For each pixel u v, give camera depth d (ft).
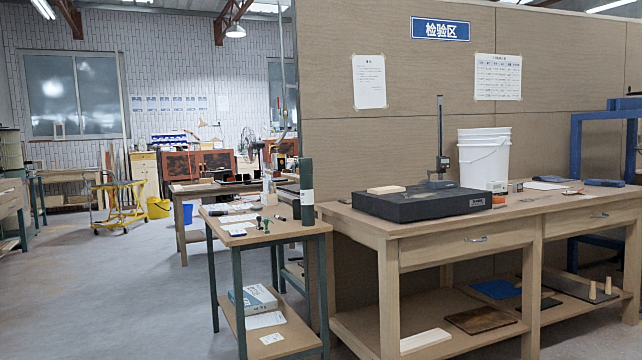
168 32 25.241
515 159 9.276
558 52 9.537
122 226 17.102
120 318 9.068
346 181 7.552
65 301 10.186
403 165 8.039
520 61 9.065
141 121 25.069
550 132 9.667
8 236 16.711
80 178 22.847
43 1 16.584
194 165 25.270
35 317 9.318
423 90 8.074
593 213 6.866
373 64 7.561
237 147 26.812
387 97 7.751
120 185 17.225
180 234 12.404
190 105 26.141
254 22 27.335
